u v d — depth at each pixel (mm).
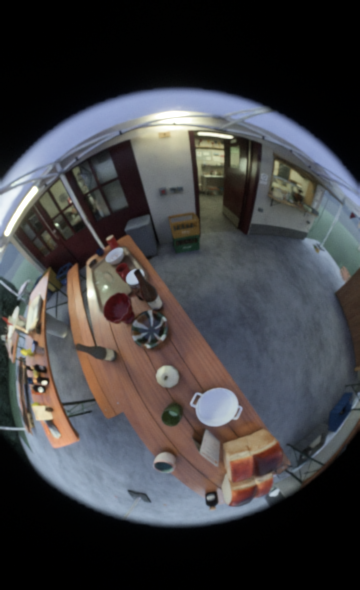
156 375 424
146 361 499
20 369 1038
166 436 335
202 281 1587
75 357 1308
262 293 1399
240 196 1511
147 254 1876
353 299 633
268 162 616
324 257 1588
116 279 741
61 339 1469
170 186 1177
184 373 460
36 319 679
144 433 343
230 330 1260
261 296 1383
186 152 718
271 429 646
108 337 569
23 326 614
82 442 671
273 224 1719
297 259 1609
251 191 1223
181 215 1558
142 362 498
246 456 160
